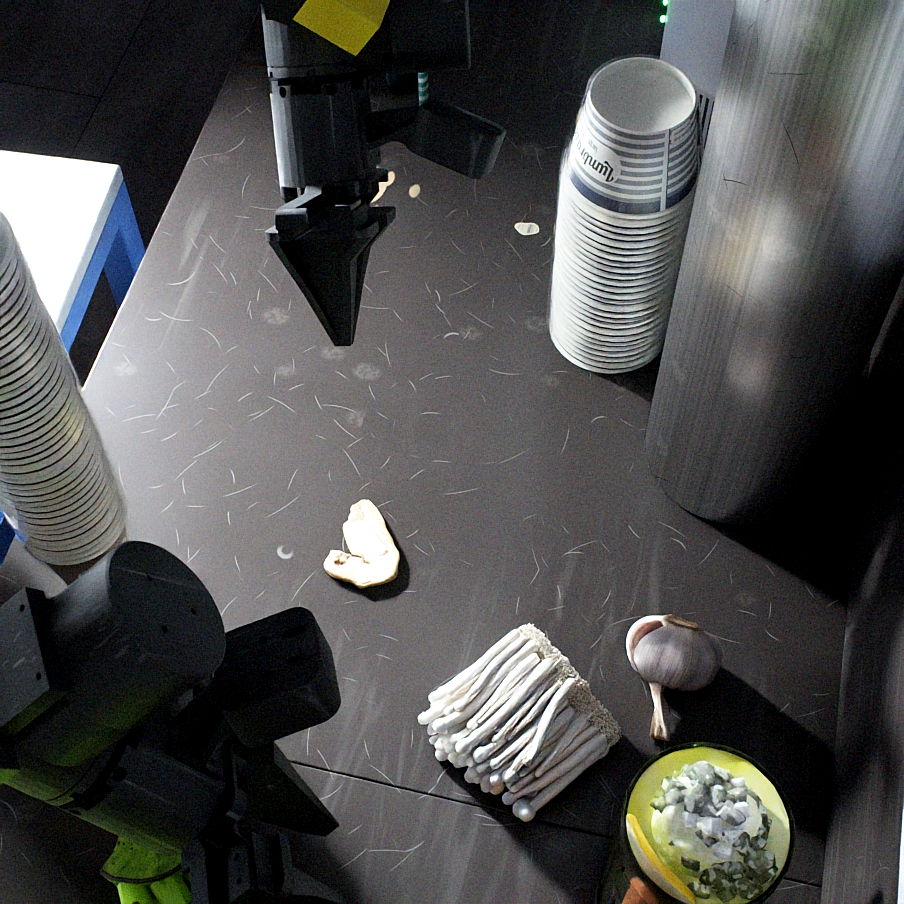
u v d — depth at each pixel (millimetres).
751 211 644
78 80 2425
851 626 809
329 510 880
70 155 2327
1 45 2478
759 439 781
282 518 878
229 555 864
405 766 788
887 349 872
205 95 2399
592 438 906
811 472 836
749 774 628
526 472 893
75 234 1060
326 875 756
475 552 862
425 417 917
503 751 759
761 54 580
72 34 2490
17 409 649
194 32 2486
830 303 675
